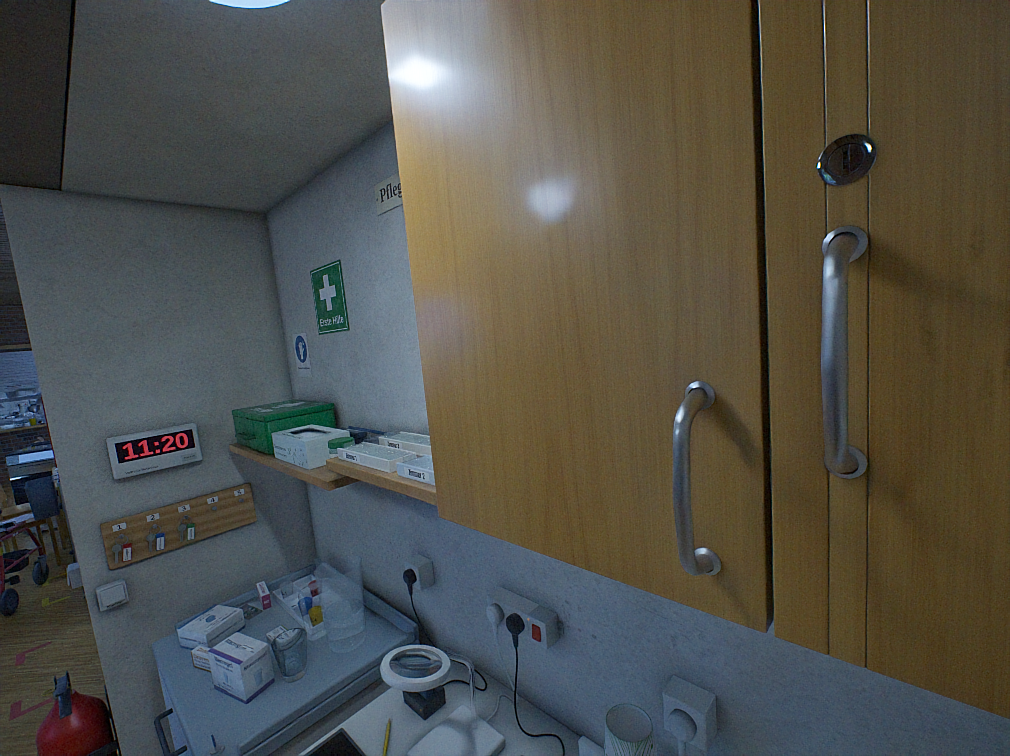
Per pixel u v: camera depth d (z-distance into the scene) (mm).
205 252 1444
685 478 295
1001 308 215
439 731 888
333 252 1275
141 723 1340
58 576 3765
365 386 1262
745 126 278
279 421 1271
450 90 450
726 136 286
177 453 1368
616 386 369
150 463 1321
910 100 226
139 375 1327
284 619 1316
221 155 1089
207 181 1239
